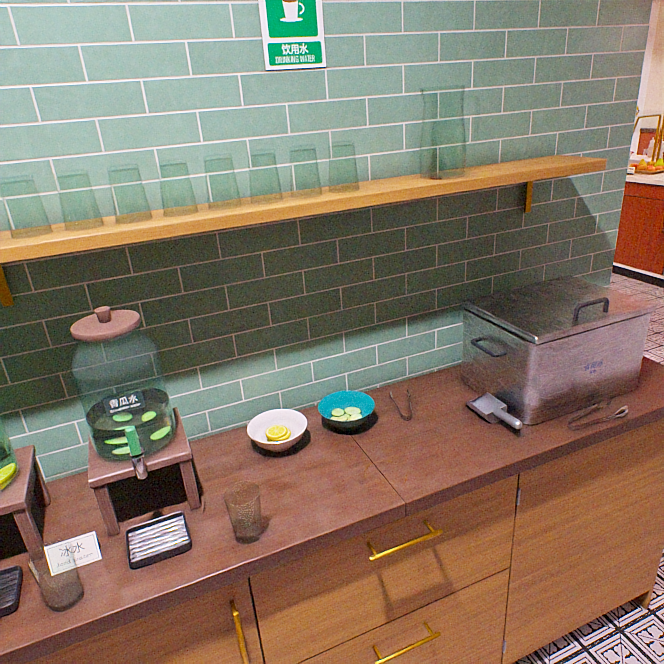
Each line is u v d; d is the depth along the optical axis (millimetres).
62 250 946
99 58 1017
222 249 1242
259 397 1423
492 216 1516
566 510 1425
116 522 1086
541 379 1289
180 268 1219
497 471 1205
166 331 1258
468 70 1328
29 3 948
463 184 1229
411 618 1323
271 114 1178
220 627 1079
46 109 1013
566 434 1299
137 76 1052
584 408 1396
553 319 1318
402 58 1250
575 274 1730
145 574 997
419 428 1366
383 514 1108
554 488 1368
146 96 1071
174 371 1302
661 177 4363
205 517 1124
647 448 1475
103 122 1057
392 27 1216
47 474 1267
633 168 4539
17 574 1012
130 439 988
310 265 1345
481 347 1377
